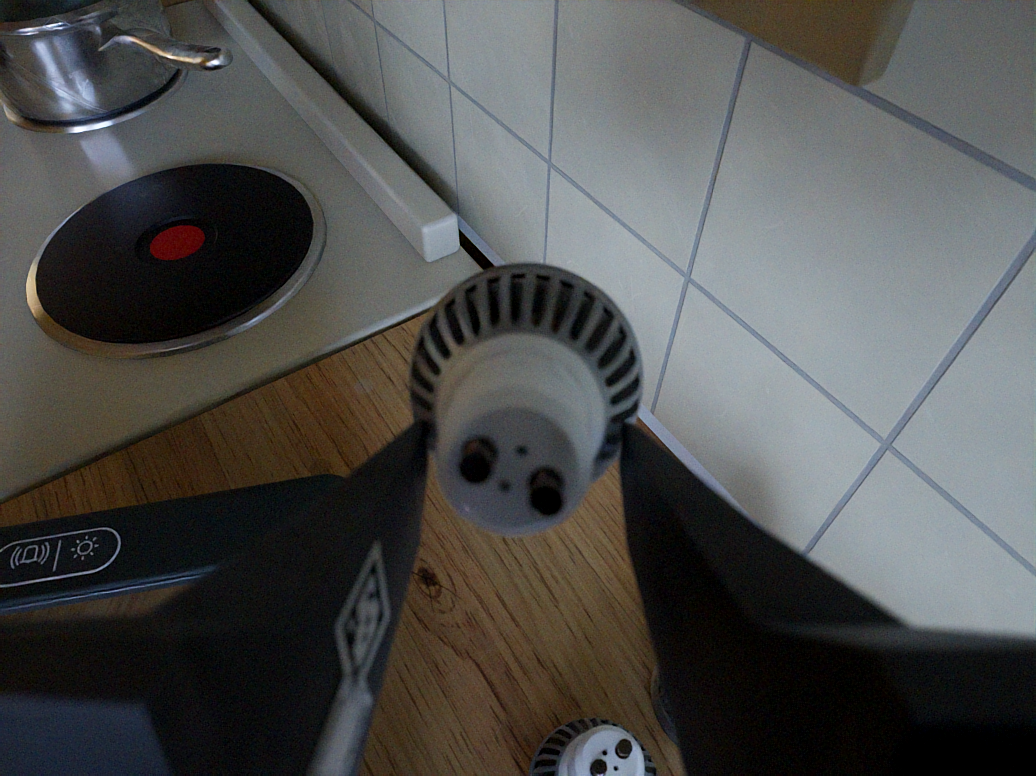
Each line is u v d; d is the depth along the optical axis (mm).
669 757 263
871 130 188
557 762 236
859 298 216
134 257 440
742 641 73
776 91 209
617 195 303
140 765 50
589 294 135
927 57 167
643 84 258
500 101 355
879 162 190
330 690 84
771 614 72
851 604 73
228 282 423
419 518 119
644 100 262
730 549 84
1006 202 166
